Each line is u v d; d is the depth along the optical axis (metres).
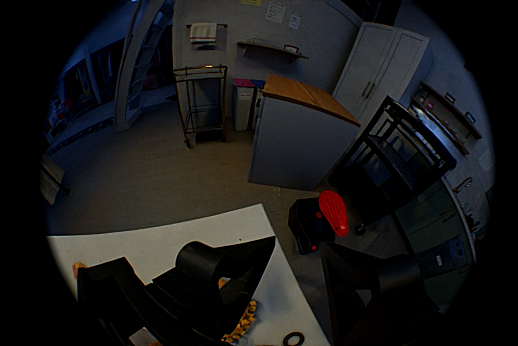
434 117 0.609
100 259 0.067
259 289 0.136
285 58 1.307
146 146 1.126
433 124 0.708
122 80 0.709
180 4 0.353
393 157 0.774
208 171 1.116
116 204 0.640
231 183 1.090
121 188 0.742
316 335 0.085
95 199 0.542
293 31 0.984
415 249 0.738
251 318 0.099
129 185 0.793
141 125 1.347
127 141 1.096
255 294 0.130
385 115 1.081
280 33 0.992
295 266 0.749
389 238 0.980
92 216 0.444
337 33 1.008
